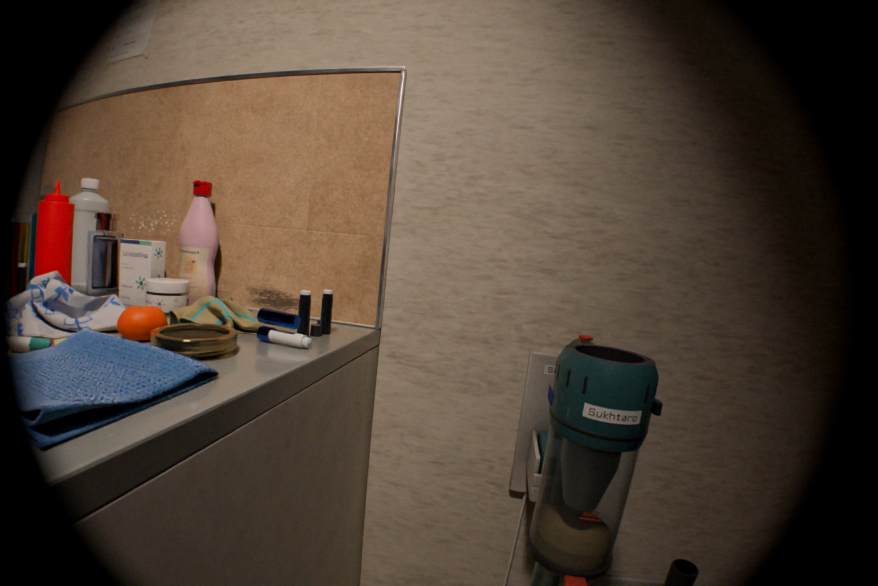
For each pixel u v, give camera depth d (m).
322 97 0.598
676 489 0.553
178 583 0.225
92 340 0.304
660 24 0.500
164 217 0.680
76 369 0.254
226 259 0.659
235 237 0.651
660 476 0.557
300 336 0.438
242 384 0.306
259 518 0.327
